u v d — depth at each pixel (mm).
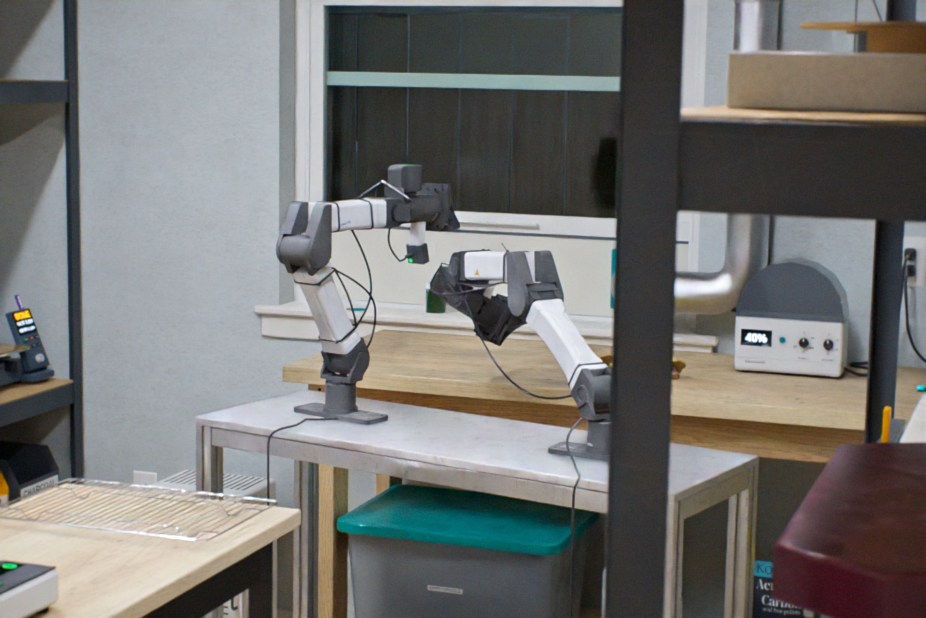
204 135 4472
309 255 3251
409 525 3912
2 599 2157
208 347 4550
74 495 2881
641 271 1031
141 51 4502
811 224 3980
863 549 1112
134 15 4495
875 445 1423
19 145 4663
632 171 1025
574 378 3130
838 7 3896
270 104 4398
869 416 2505
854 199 987
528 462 3063
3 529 2666
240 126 4435
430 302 4342
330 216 3285
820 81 1131
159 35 4478
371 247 4463
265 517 2762
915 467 1346
